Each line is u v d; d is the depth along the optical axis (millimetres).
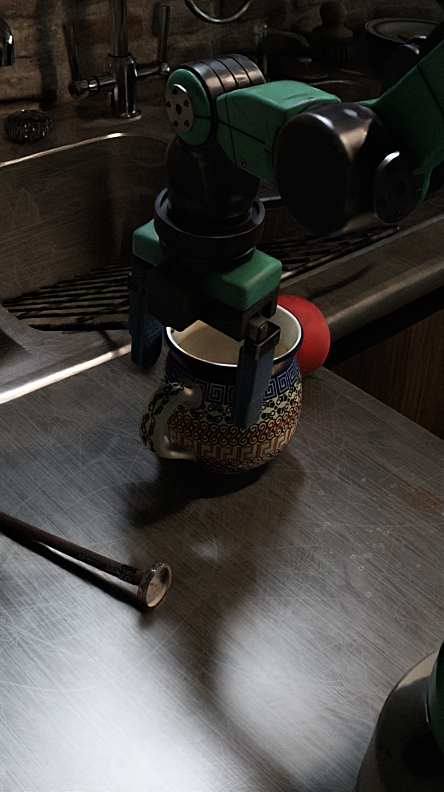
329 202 366
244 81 445
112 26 1163
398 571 517
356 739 415
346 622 487
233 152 435
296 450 626
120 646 487
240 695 450
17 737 435
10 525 567
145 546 556
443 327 925
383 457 611
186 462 623
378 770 350
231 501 586
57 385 709
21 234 1143
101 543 560
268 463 616
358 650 468
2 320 791
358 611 493
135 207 1206
